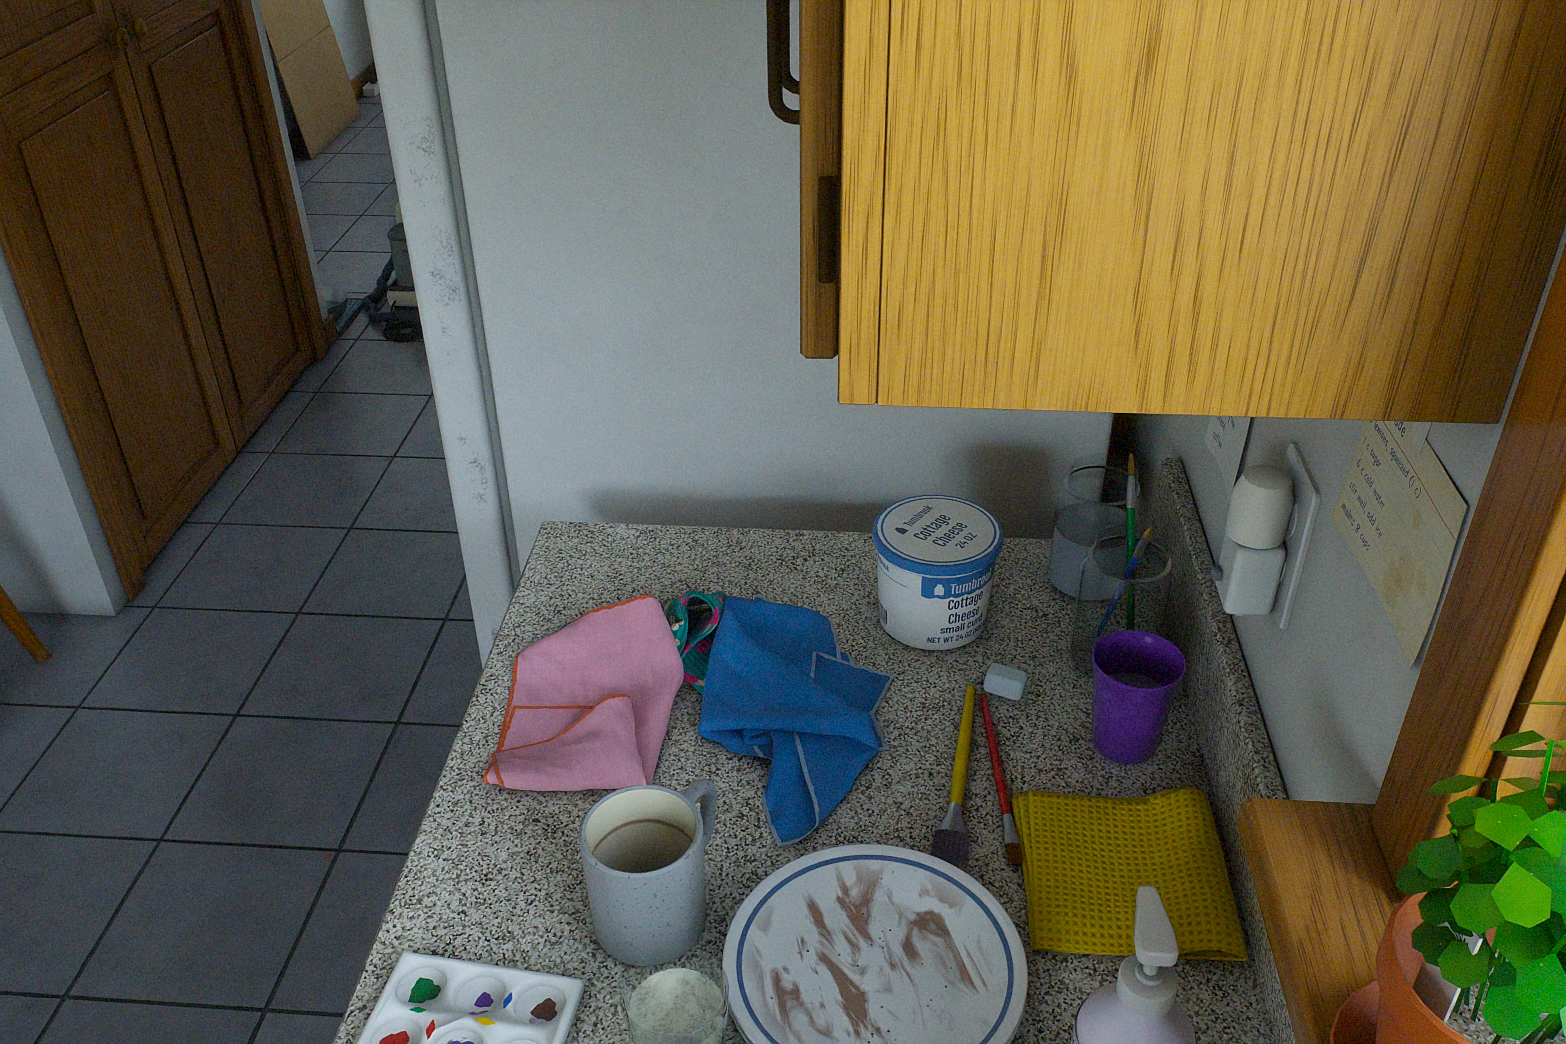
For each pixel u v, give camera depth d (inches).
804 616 48.13
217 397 123.64
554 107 48.98
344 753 94.87
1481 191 22.31
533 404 56.19
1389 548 29.60
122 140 107.05
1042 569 51.34
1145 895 30.28
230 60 124.36
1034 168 22.71
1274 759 37.34
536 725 44.31
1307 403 24.77
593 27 47.25
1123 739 41.92
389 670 102.27
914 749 43.33
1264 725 38.52
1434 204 22.50
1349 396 24.62
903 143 22.65
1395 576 29.22
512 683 46.07
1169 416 53.05
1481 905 19.19
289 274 137.60
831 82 23.18
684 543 53.05
